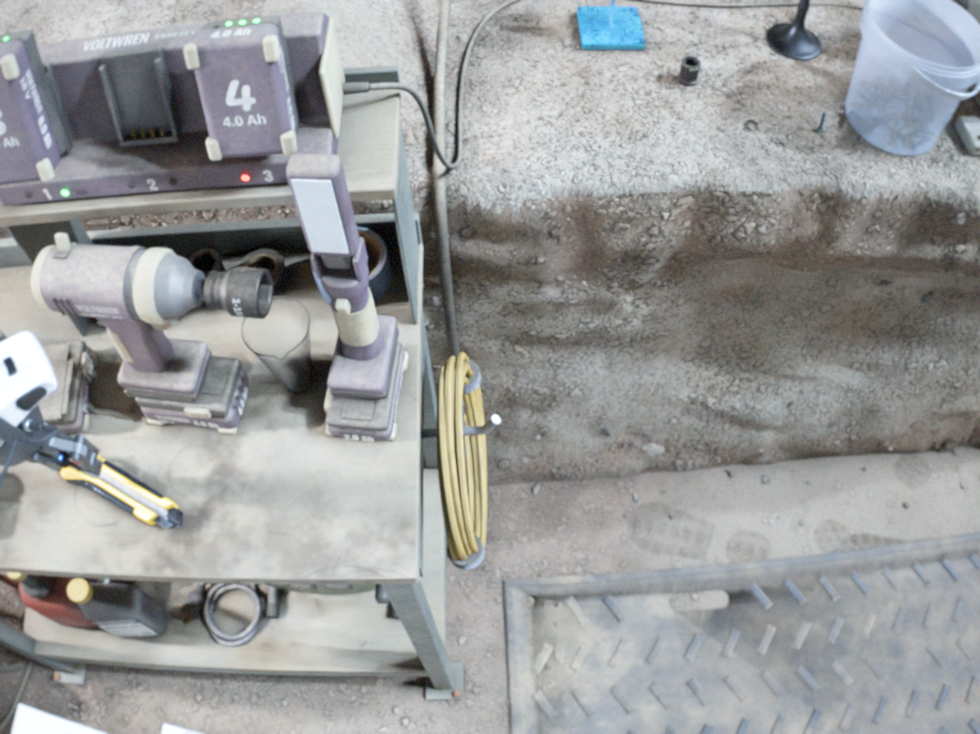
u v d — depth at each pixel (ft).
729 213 3.947
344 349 3.077
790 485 6.004
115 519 3.033
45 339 3.462
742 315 4.934
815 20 4.445
